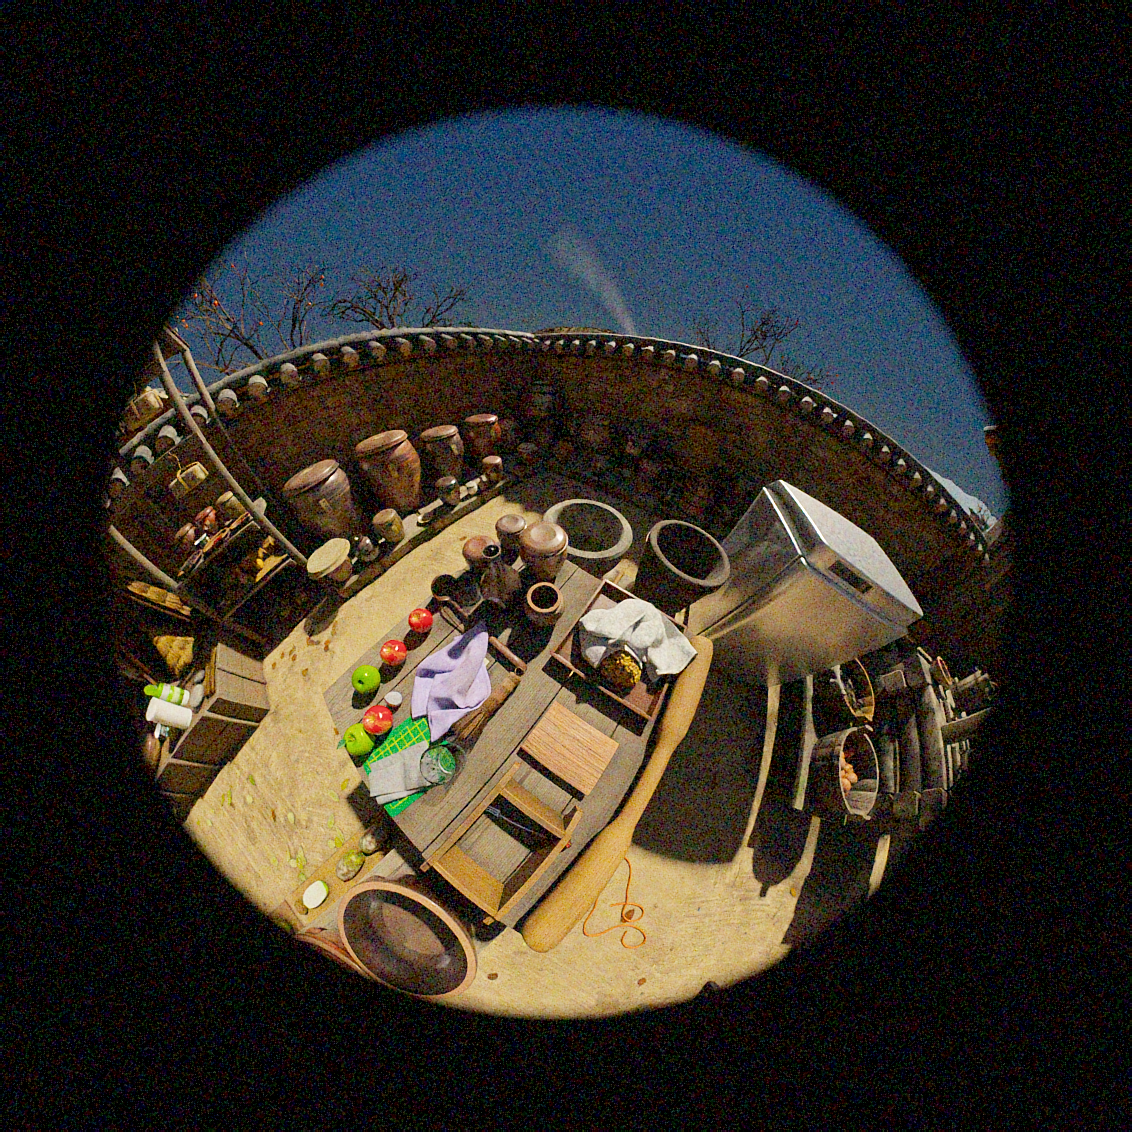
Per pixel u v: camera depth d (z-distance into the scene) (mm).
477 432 1911
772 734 735
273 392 574
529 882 158
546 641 575
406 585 1321
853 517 1183
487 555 488
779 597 553
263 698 576
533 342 2025
